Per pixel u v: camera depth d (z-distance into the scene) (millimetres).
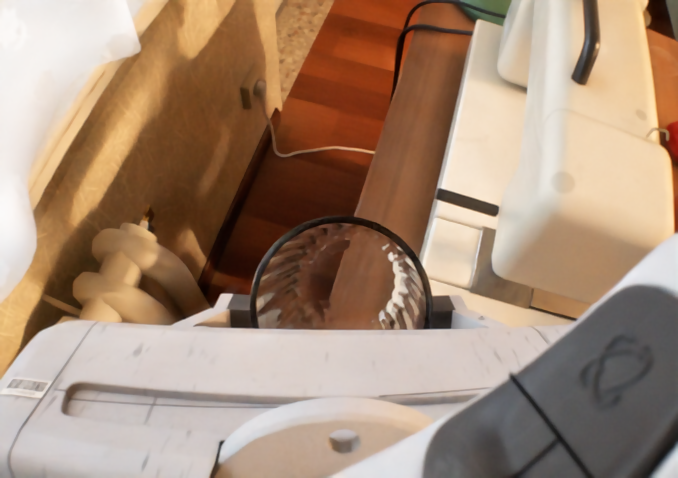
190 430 110
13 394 115
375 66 1610
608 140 288
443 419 54
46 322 628
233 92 1098
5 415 106
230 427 116
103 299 556
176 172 937
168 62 772
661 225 266
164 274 600
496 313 437
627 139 290
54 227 601
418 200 561
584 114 299
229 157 1204
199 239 1162
